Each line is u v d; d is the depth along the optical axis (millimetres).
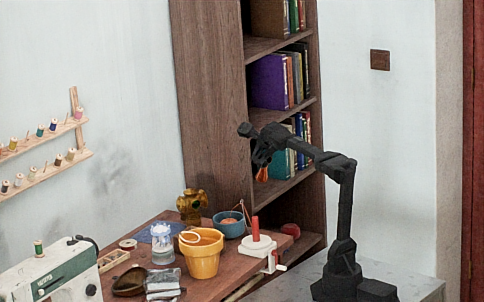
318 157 3118
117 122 3513
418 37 3774
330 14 3948
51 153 3253
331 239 4311
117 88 3487
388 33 3837
